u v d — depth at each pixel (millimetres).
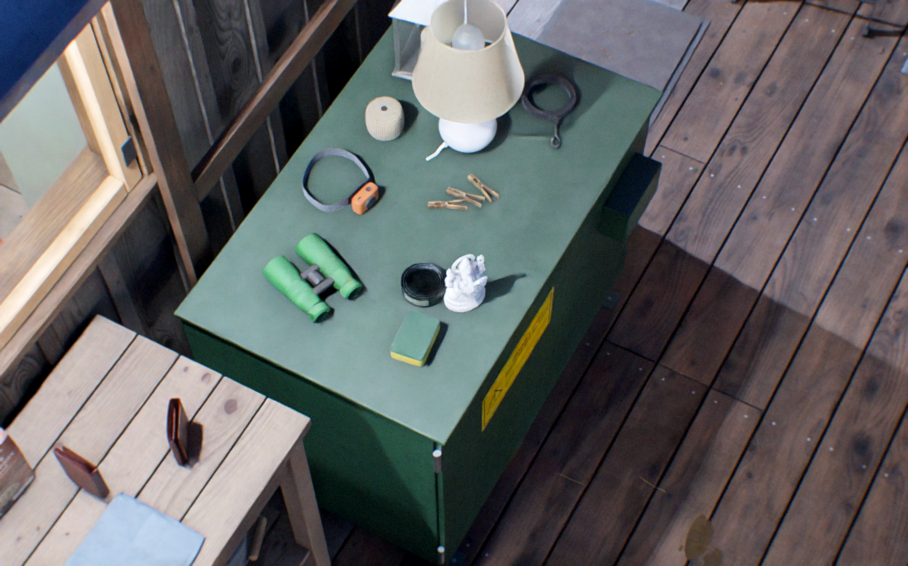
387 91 3156
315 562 3276
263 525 2982
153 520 2611
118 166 2680
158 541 2593
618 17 4290
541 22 4293
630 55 4221
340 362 2836
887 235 3915
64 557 2589
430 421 2771
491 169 3052
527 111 3118
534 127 3103
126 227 2751
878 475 3580
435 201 3015
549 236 2969
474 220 2991
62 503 2639
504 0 4336
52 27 1288
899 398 3680
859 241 3907
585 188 3025
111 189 2709
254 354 2856
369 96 3151
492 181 3037
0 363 2589
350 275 2890
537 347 3218
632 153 3208
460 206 2997
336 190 3033
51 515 2628
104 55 2469
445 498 3048
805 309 3809
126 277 2905
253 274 2937
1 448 2505
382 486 3150
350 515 3427
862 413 3662
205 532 2607
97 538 2596
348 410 2885
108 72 2511
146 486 2652
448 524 3200
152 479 2659
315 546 3205
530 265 2936
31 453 2688
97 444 2695
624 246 3646
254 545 2958
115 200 2721
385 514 3293
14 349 2602
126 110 2599
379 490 3181
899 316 3795
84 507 2634
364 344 2854
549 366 3452
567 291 3242
